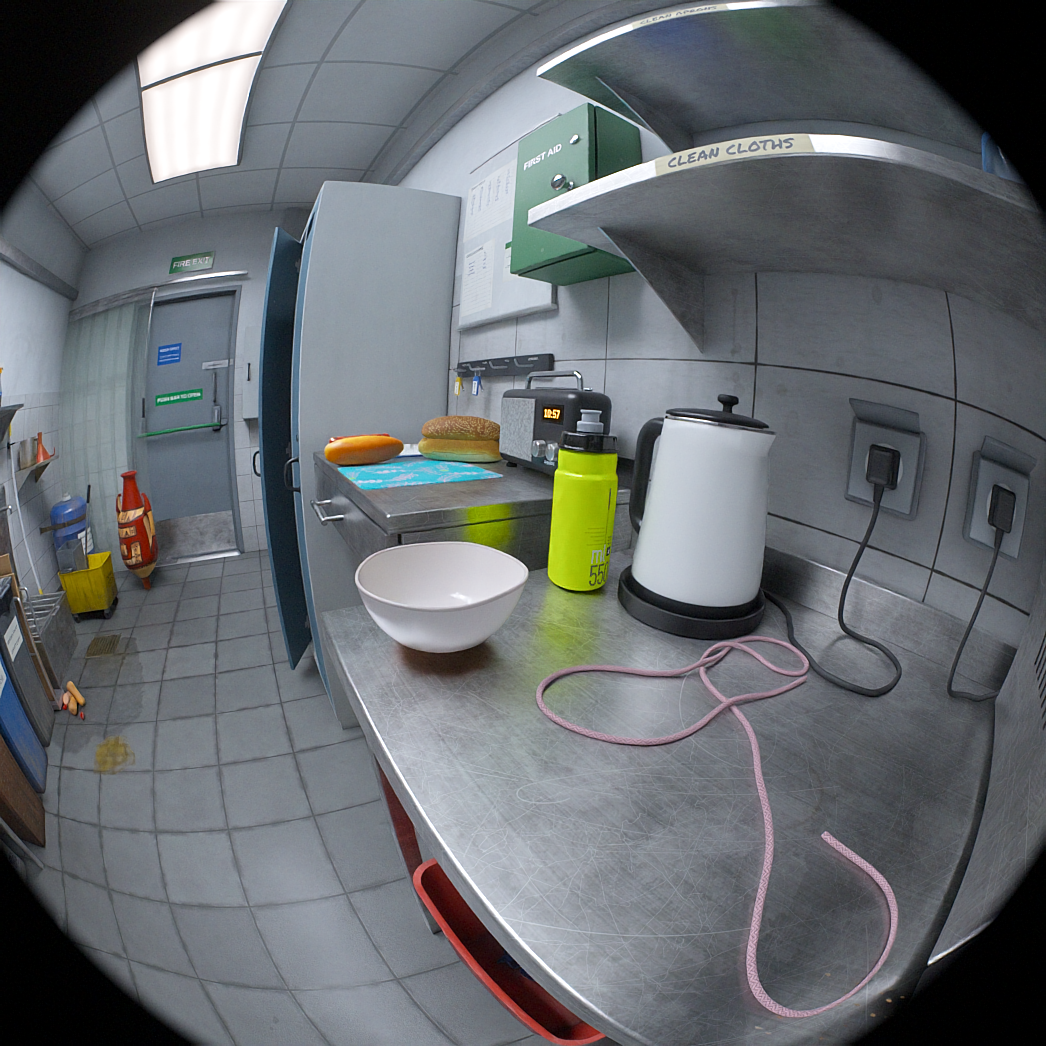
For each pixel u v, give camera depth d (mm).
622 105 403
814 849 155
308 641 1750
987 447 205
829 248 302
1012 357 162
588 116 469
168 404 2296
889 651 338
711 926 125
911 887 77
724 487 389
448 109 1008
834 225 247
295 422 1160
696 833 191
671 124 420
